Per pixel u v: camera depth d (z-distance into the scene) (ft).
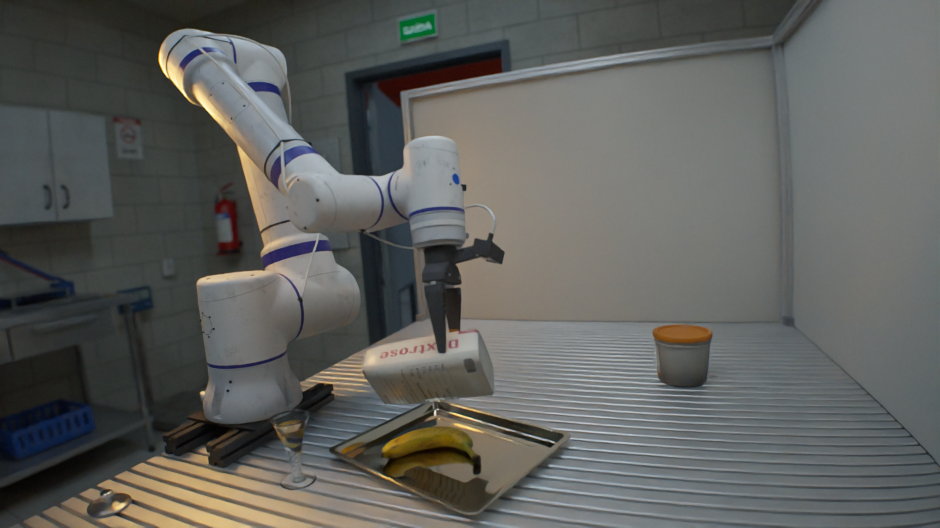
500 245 5.906
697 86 4.879
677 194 5.093
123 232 9.735
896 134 2.416
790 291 4.696
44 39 8.045
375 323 10.280
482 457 2.619
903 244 2.426
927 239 2.158
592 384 3.611
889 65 2.388
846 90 3.061
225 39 3.445
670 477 2.274
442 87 5.853
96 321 7.158
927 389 2.133
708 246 5.039
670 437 2.679
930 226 2.121
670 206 5.135
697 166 4.983
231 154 11.109
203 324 2.999
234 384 2.965
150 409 9.371
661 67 4.987
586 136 5.372
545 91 5.478
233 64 3.257
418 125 6.117
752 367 3.646
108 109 9.393
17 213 6.970
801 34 3.852
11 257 7.252
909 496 1.765
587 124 5.352
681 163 5.039
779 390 3.138
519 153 5.679
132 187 9.945
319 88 10.023
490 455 2.635
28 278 7.899
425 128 6.087
